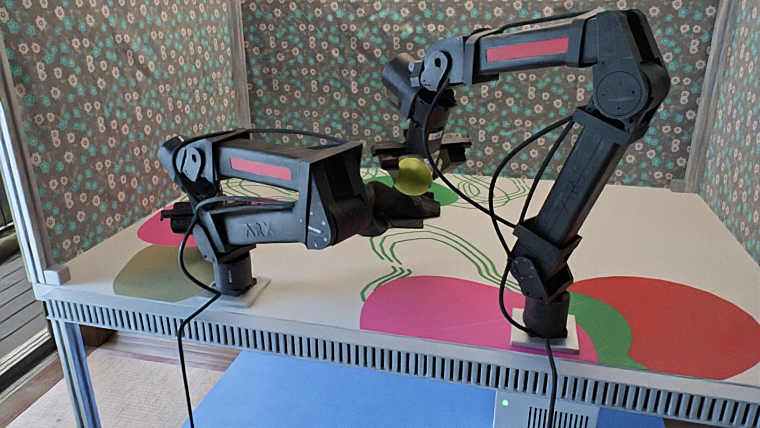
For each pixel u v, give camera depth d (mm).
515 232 757
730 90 1223
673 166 1399
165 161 900
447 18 1417
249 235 824
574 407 1124
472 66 742
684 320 845
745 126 1125
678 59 1315
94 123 1090
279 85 1598
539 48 681
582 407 1119
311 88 1576
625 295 917
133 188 1218
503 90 1442
